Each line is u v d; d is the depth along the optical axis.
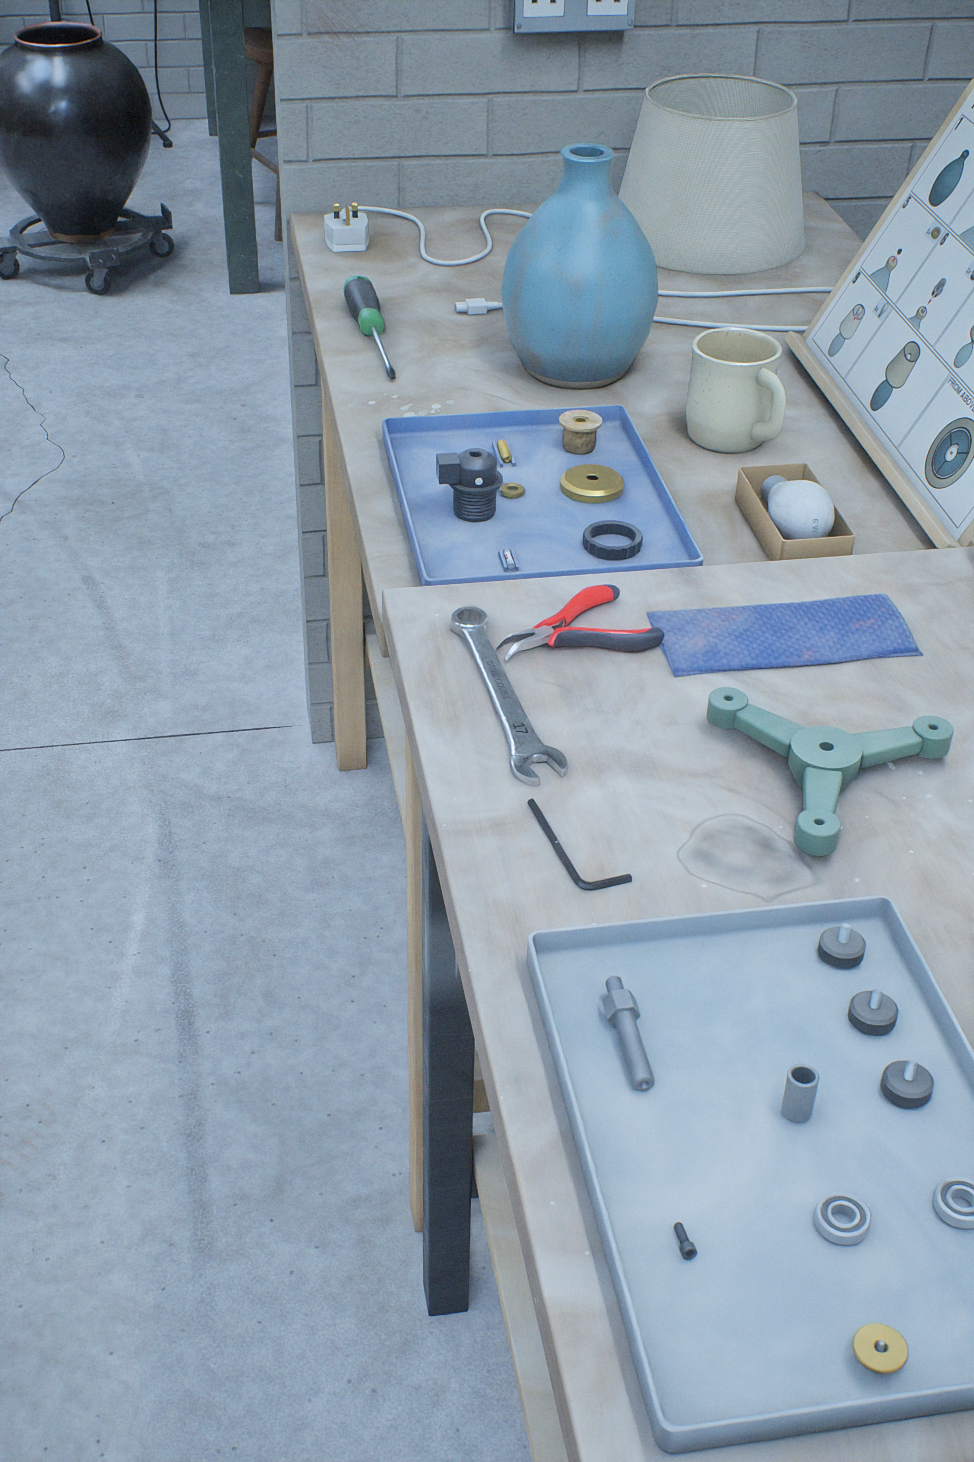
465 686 1.274
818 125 2.216
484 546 1.509
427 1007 1.582
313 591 2.504
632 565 1.452
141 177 4.685
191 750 2.647
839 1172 0.917
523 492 1.582
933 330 1.634
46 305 3.985
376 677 2.395
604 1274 0.866
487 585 1.387
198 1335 1.831
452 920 1.097
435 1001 1.568
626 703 1.261
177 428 3.504
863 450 1.675
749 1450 0.792
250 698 2.759
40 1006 2.209
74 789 2.564
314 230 2.111
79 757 2.627
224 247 4.293
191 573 3.059
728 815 1.160
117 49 3.898
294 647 2.878
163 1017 2.199
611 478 1.589
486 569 1.478
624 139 2.184
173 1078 2.117
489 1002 1.016
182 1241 1.926
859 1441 0.797
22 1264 1.898
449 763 1.199
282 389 3.658
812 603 1.373
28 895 2.377
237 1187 1.987
